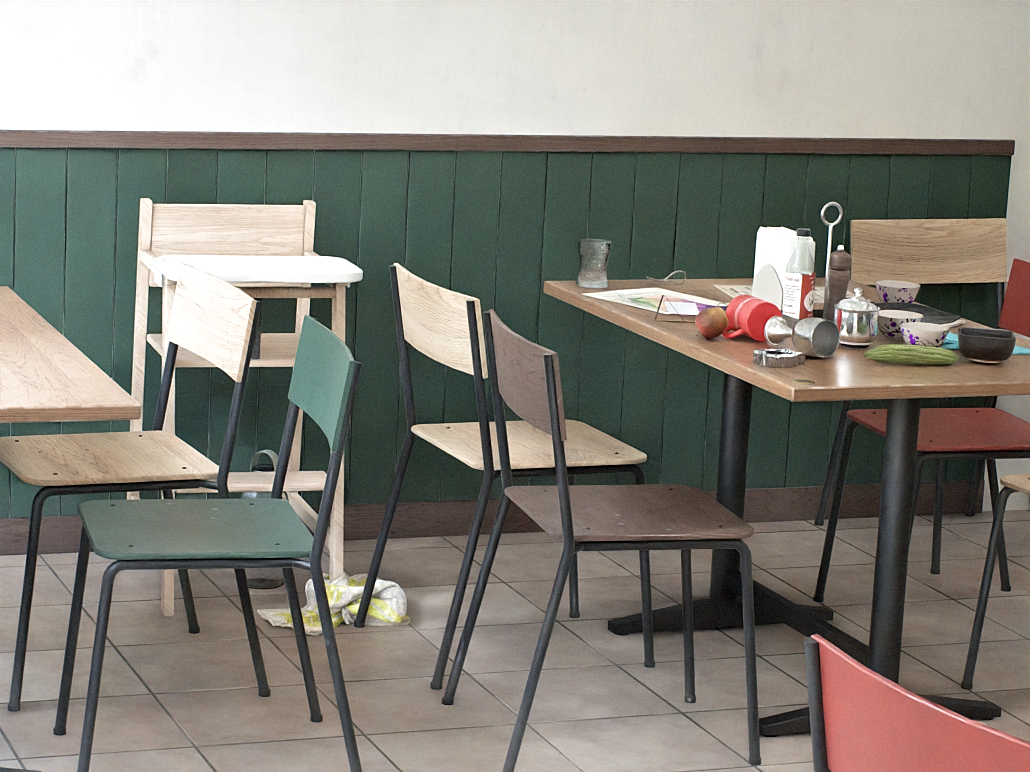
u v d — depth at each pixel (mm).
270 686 5707
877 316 5574
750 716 5349
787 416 7263
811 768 5363
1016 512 7551
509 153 6847
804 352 5450
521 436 6015
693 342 5557
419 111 6755
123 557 4900
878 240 7143
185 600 6024
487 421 5677
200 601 6296
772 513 7300
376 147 6711
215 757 5255
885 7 7140
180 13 6501
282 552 4967
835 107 7146
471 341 5635
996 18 7259
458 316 5689
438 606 6353
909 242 7190
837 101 7145
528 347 5177
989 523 7412
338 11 6634
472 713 5594
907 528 5542
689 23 6958
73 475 5457
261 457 6776
